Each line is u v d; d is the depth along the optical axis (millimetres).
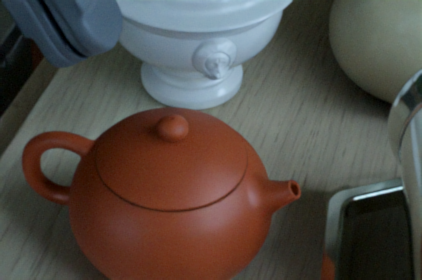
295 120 574
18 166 540
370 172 546
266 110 579
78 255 497
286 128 569
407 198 455
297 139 562
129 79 594
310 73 604
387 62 557
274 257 500
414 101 473
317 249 505
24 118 597
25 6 423
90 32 426
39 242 502
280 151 555
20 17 426
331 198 508
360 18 566
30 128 561
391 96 567
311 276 493
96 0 437
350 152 556
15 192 526
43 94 582
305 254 503
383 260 501
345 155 555
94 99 581
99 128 563
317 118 576
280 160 550
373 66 564
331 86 596
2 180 532
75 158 546
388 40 553
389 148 560
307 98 588
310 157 552
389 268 498
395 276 494
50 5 422
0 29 716
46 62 635
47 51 432
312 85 596
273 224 516
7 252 497
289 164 548
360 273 495
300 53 618
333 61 613
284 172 543
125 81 593
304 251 504
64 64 440
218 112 576
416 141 462
